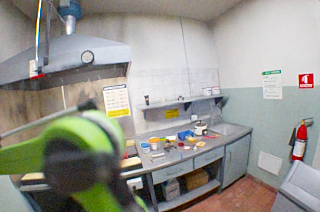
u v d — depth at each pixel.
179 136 1.486
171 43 1.619
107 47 0.733
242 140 1.370
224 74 1.829
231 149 1.301
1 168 0.172
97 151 0.092
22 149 0.171
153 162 1.037
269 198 1.015
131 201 0.085
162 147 1.329
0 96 0.554
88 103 0.217
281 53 0.922
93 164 0.078
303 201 0.428
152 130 1.618
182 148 1.243
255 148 1.413
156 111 1.616
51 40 0.758
